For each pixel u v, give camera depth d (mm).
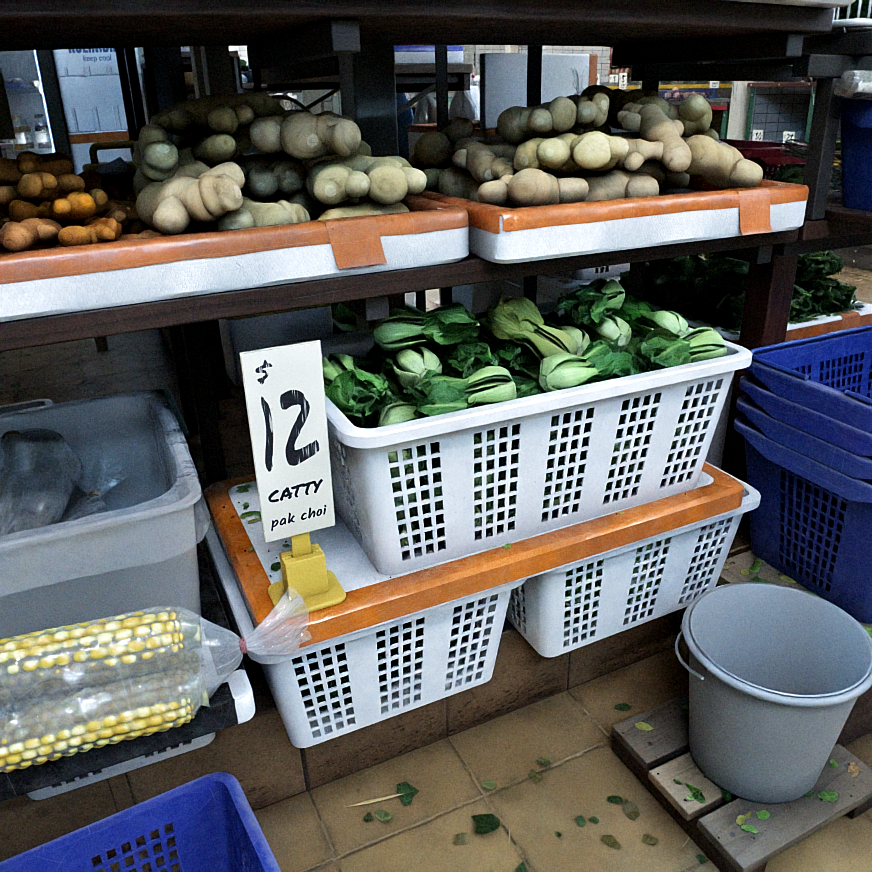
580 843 886
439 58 1668
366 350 976
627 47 1033
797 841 836
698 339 853
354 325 2261
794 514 1059
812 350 1114
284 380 653
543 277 1665
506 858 871
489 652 904
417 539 823
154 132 703
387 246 707
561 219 737
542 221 729
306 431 683
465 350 833
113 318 628
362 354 975
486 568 803
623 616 996
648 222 786
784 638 962
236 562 822
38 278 587
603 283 933
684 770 924
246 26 642
